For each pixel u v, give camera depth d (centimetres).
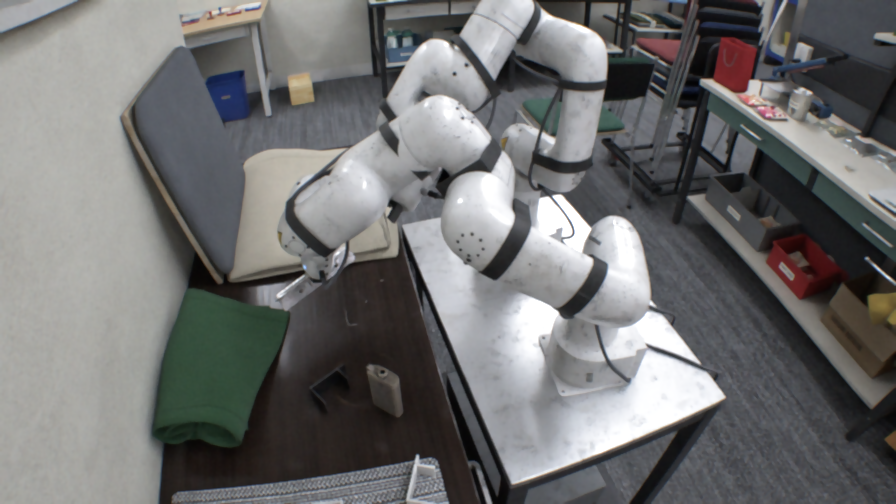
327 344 81.7
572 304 55.7
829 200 139.6
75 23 52.6
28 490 34.1
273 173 118.0
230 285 93.0
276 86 394.2
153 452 62.0
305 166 122.6
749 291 199.8
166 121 77.4
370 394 74.0
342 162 62.4
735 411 154.2
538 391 77.9
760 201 213.1
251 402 68.5
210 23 300.2
